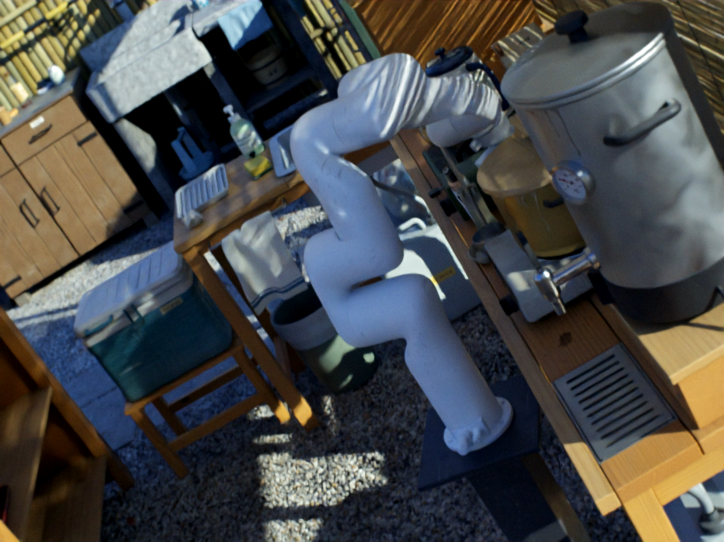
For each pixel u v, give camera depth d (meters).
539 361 1.850
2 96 6.257
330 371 3.618
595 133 1.411
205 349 3.591
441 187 2.451
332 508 3.181
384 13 3.156
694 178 1.441
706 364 1.465
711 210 1.462
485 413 1.940
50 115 5.803
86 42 6.216
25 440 3.407
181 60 5.722
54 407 3.756
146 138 6.116
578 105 1.396
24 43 6.167
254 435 3.734
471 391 1.920
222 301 3.389
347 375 3.625
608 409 1.655
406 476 3.123
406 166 2.832
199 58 5.733
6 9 6.089
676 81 1.409
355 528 3.058
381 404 3.508
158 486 3.772
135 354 3.570
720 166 1.466
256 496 3.440
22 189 5.922
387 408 3.467
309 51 5.843
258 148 3.593
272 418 3.768
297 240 4.967
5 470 3.301
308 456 3.462
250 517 3.358
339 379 3.633
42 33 6.166
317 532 3.114
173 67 5.730
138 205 6.041
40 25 6.013
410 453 3.220
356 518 3.086
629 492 1.507
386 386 3.571
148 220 6.113
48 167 5.900
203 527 3.456
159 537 3.525
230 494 3.539
